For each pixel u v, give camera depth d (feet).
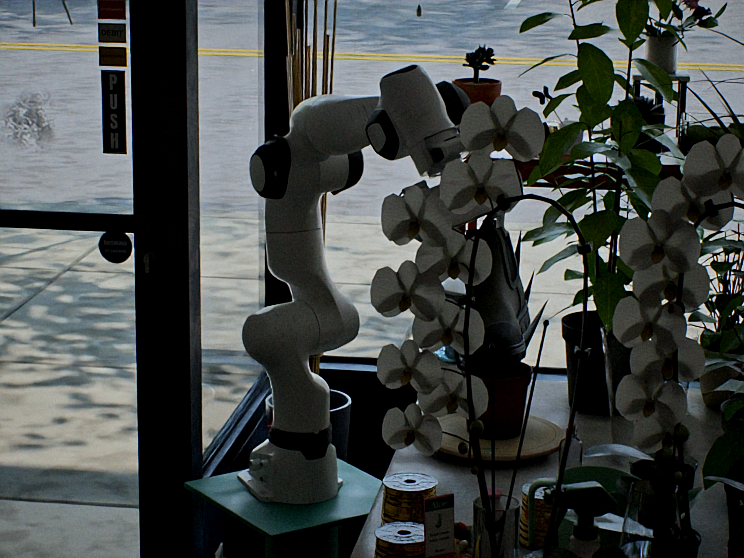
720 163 7.038
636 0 11.515
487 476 10.989
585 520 8.622
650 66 11.631
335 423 14.540
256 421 15.129
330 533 12.394
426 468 11.109
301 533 11.845
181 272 12.695
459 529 9.908
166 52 12.355
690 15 14.191
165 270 12.708
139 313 12.978
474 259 7.272
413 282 7.312
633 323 7.246
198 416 13.148
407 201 7.259
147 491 13.278
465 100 10.665
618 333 7.271
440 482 10.884
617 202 11.970
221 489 12.494
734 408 9.725
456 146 10.093
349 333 12.255
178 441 12.984
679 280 7.157
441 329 7.405
